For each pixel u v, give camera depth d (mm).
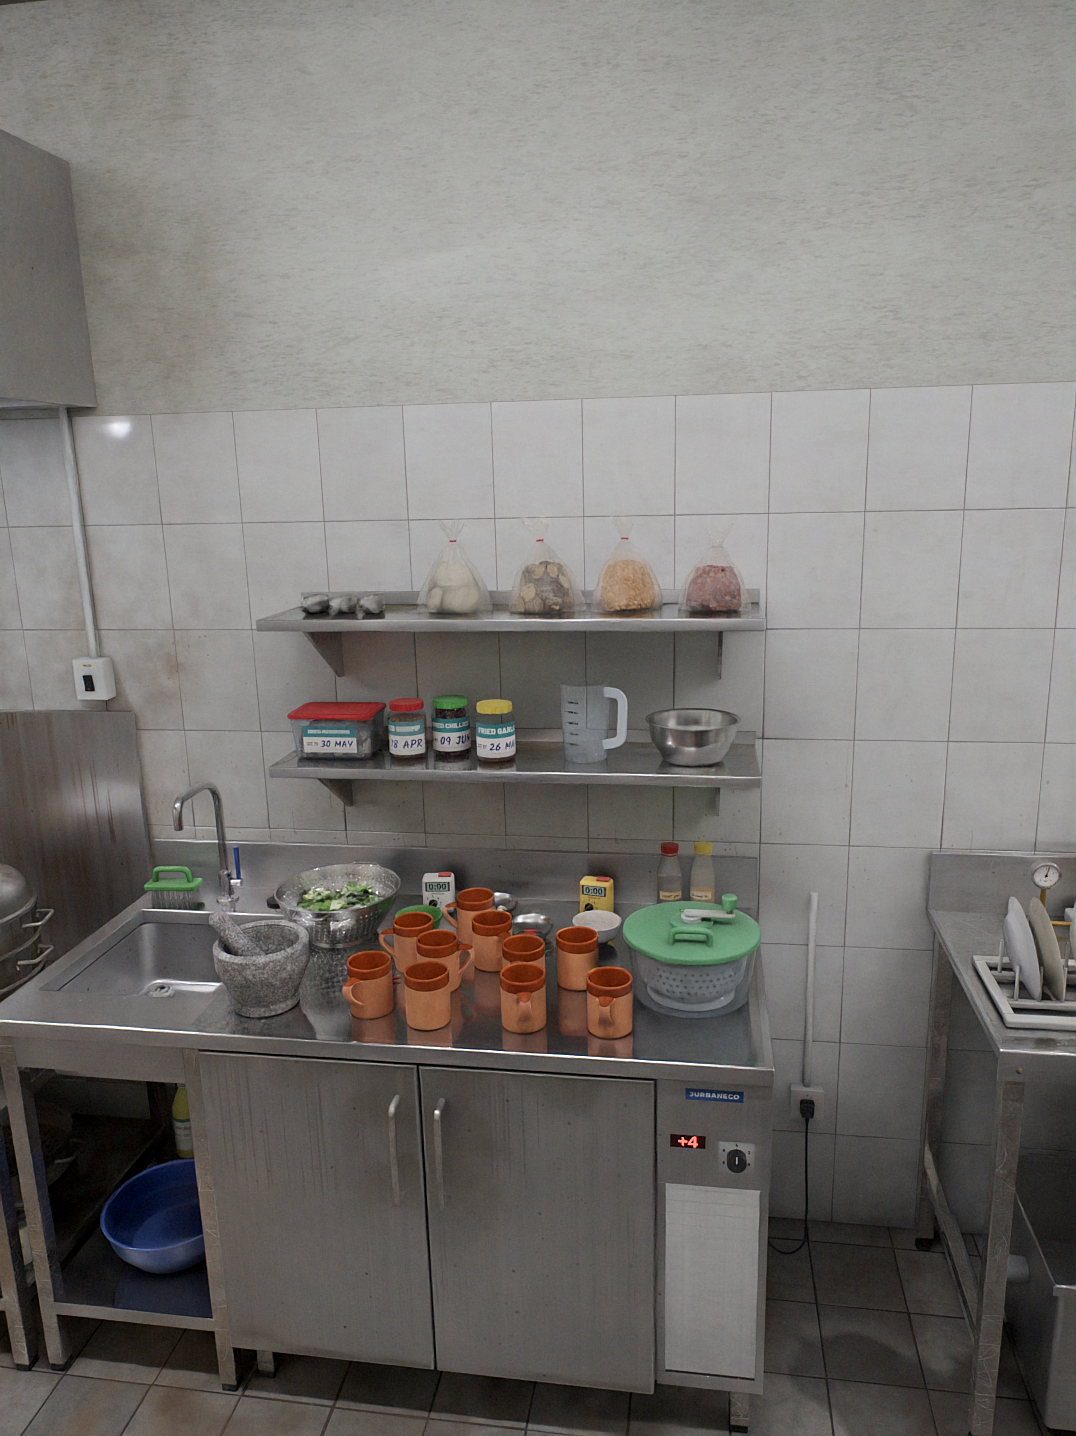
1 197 2048
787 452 2177
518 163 2126
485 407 2251
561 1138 1851
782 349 2132
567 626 2062
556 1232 1899
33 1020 1968
